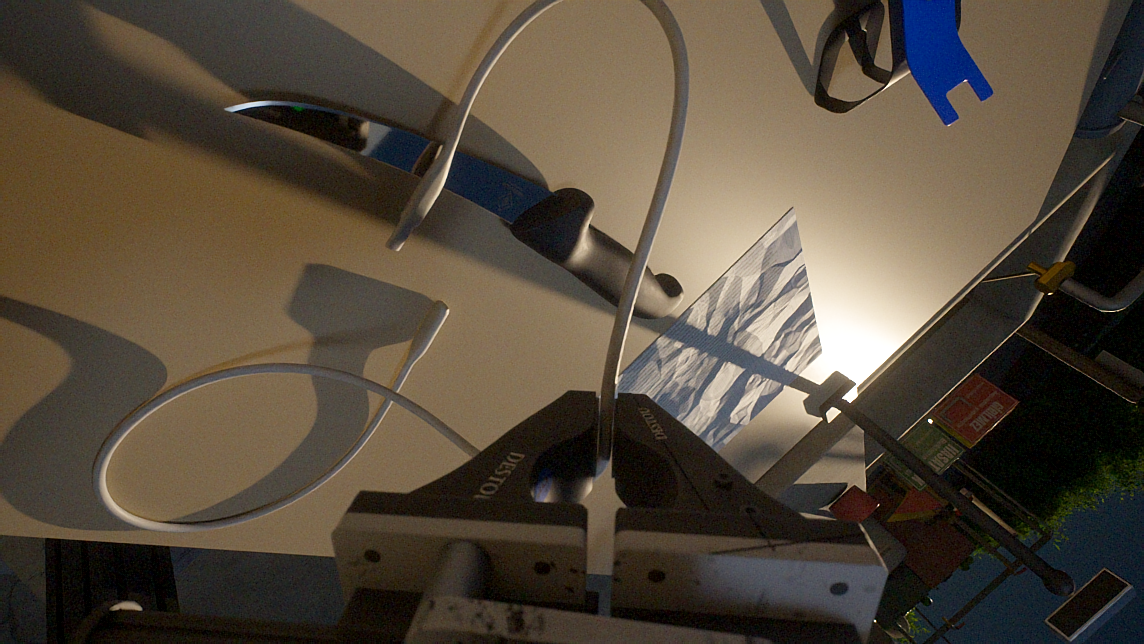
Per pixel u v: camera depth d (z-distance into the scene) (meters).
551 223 0.248
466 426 0.341
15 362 0.180
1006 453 19.085
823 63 0.315
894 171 0.455
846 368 0.740
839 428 1.058
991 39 0.410
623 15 0.226
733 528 0.095
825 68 0.319
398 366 0.277
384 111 0.197
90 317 0.185
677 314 0.401
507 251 0.271
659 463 0.134
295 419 0.261
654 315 0.342
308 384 0.253
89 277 0.177
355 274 0.231
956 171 0.530
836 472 1.263
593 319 0.346
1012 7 0.398
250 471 0.265
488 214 0.250
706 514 0.098
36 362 0.184
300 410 0.259
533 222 0.248
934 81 0.282
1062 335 8.175
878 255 0.551
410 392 0.294
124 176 0.166
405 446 0.320
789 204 0.393
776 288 0.466
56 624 0.442
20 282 0.168
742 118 0.308
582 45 0.224
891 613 4.293
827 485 1.305
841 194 0.428
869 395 1.887
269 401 0.246
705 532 0.094
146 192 0.172
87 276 0.177
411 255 0.241
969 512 0.683
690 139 0.294
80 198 0.163
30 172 0.153
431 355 0.286
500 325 0.301
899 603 4.295
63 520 0.226
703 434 0.586
